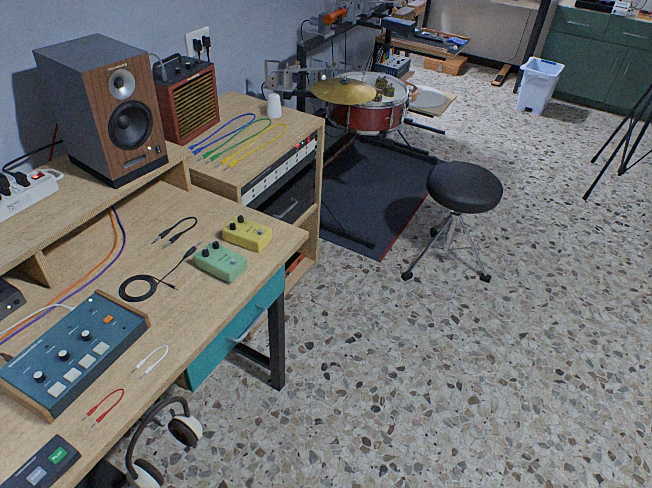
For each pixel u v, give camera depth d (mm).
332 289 2130
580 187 2899
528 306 2112
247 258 1183
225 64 1803
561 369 1860
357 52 2818
